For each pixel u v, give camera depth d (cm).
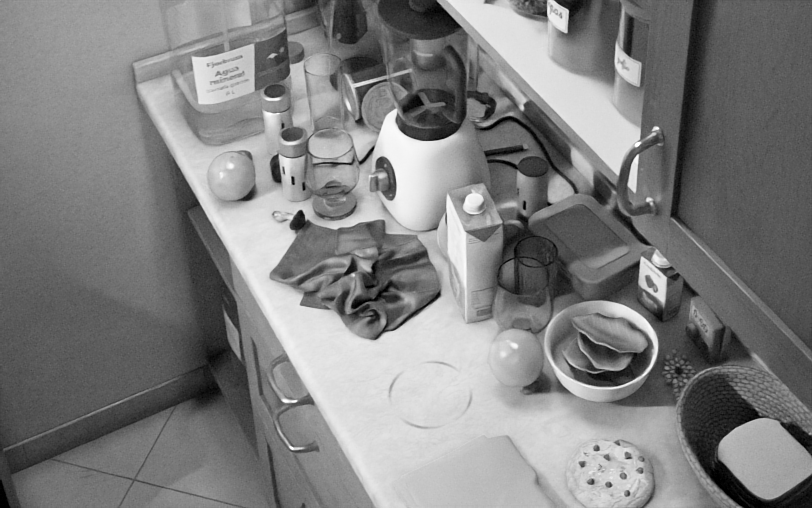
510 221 212.3
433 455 183.1
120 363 287.1
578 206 213.5
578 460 180.4
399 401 190.6
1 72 237.5
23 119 244.6
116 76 250.0
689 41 125.1
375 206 223.4
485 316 202.4
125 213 267.4
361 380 193.7
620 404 189.8
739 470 174.6
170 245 277.5
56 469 287.7
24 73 239.9
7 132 244.3
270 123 229.7
